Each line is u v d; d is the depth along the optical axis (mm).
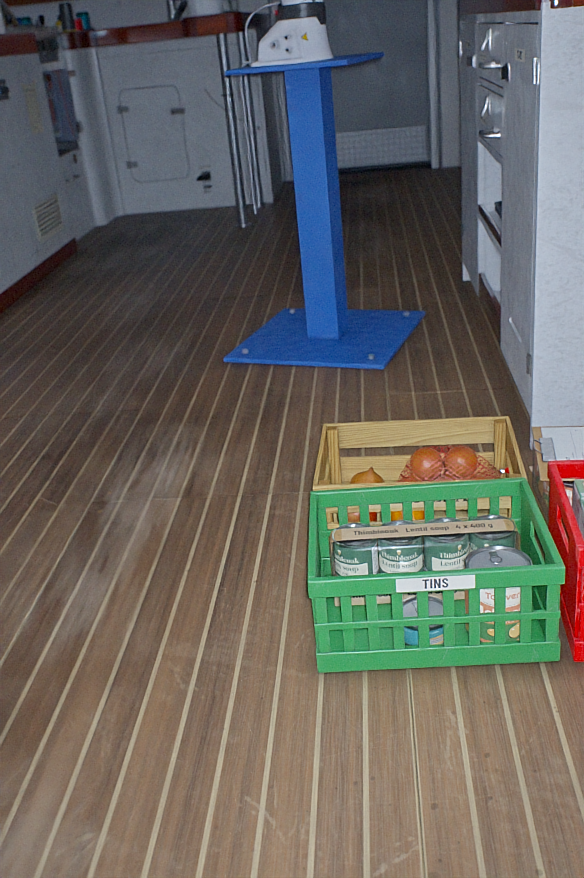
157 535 1731
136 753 1204
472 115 2618
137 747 1214
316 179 2469
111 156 4893
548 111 1613
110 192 4931
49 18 5291
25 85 3713
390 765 1142
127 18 5259
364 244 3812
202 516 1783
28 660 1412
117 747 1218
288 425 2151
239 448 2058
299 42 2302
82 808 1126
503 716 1202
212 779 1149
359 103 5465
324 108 2399
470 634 1272
